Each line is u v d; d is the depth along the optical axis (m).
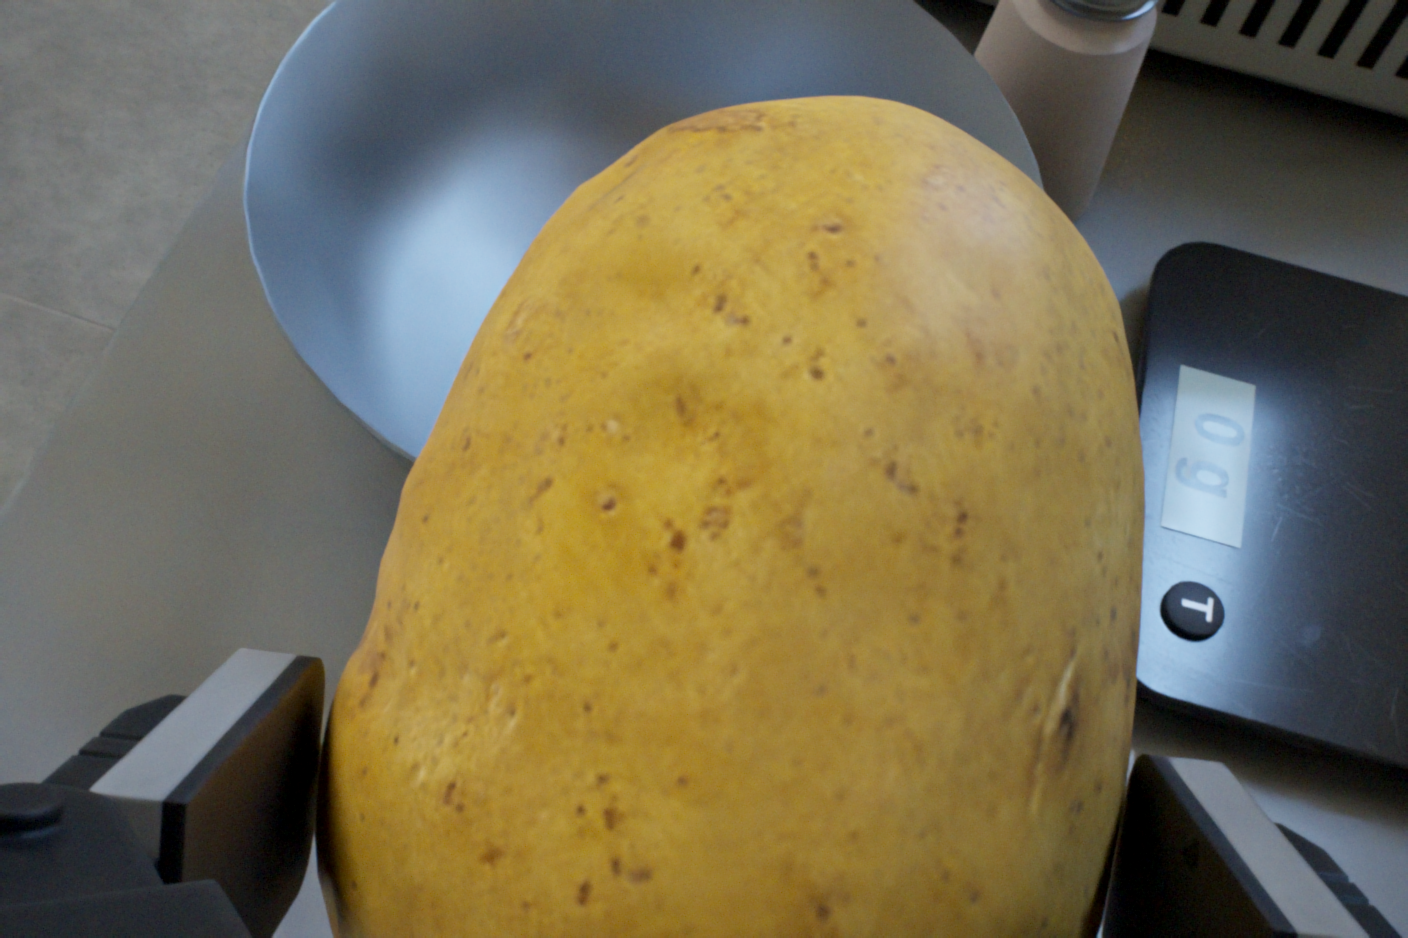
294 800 0.136
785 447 0.119
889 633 0.118
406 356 0.460
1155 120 0.578
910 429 0.120
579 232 0.134
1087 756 0.129
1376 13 0.542
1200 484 0.478
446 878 0.119
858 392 0.120
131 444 0.463
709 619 0.117
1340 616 0.461
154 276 0.494
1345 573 0.469
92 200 1.546
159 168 1.575
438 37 0.469
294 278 0.416
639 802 0.115
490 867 0.118
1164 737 0.456
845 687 0.116
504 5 0.476
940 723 0.118
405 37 0.460
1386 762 0.440
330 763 0.134
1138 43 0.477
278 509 0.458
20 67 1.617
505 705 0.120
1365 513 0.481
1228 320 0.512
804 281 0.123
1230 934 0.114
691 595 0.118
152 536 0.449
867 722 0.116
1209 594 0.457
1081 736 0.128
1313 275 0.526
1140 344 0.526
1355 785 0.455
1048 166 0.510
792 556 0.117
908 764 0.117
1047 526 0.125
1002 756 0.121
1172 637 0.451
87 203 1.543
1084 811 0.129
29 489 0.452
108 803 0.102
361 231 0.463
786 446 0.119
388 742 0.126
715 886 0.114
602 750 0.117
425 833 0.121
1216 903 0.117
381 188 0.470
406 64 0.465
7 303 1.476
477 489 0.128
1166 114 0.580
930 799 0.117
